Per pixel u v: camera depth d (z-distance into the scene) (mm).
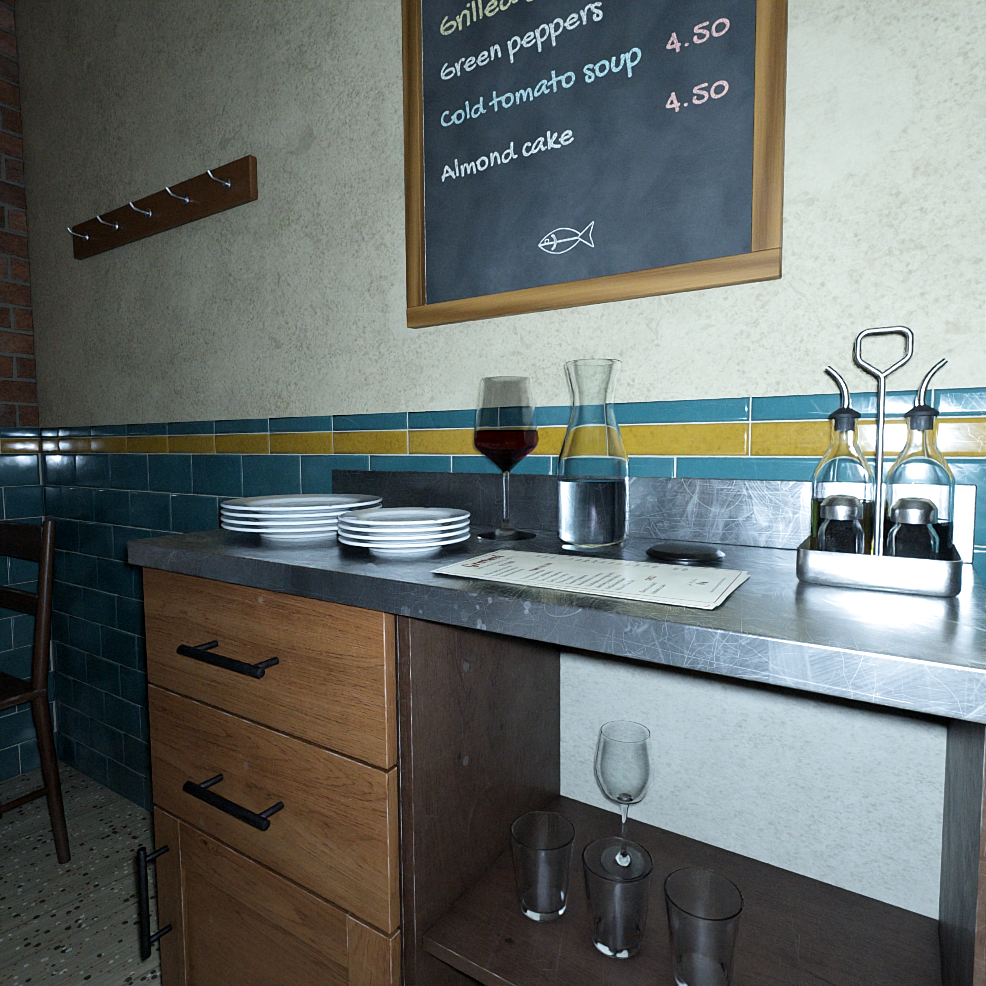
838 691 435
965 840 510
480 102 1040
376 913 728
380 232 1187
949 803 666
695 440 893
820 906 776
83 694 1968
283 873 819
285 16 1289
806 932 735
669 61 871
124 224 1631
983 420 716
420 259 1113
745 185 828
